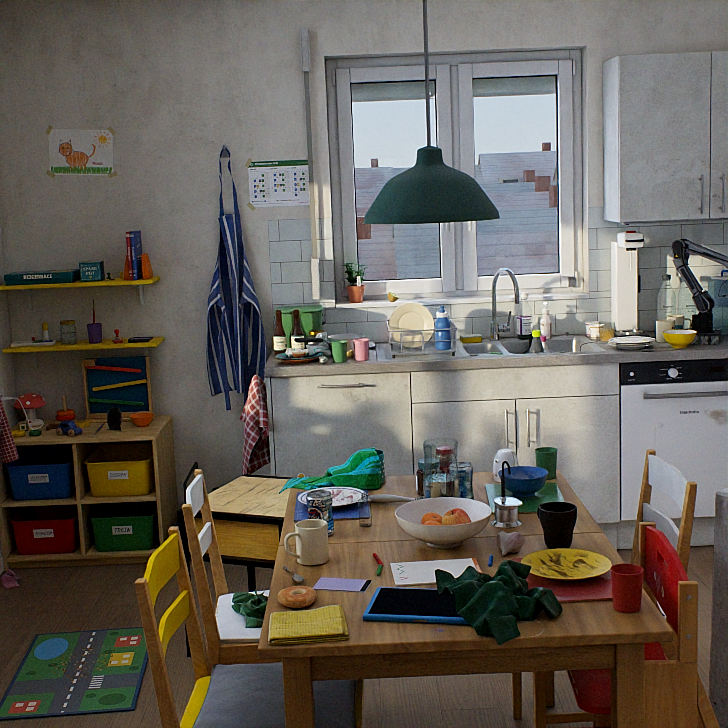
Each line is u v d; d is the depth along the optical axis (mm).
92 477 5024
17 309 5313
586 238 5331
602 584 2532
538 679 3071
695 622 2409
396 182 2701
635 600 2372
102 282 5095
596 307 5339
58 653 4115
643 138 4889
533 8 5115
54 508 5399
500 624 2270
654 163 4907
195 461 5442
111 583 4844
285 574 2698
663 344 4943
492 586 2356
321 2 5101
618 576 2368
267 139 5197
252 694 2631
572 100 5283
